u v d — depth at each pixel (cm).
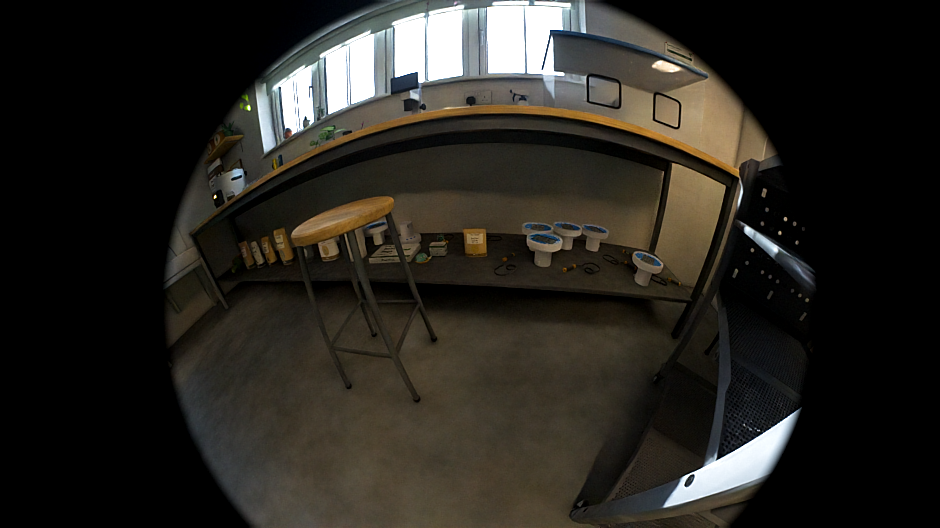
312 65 67.6
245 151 93.9
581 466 54.8
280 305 124.1
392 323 109.6
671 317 108.4
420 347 97.3
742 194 26.8
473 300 123.7
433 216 137.4
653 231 115.6
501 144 105.4
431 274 96.5
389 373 85.4
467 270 98.3
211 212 106.8
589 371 85.0
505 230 138.3
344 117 92.4
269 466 41.8
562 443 62.3
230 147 85.4
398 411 72.1
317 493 40.9
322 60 68.0
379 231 121.7
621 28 42.7
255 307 123.0
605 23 43.2
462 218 136.6
